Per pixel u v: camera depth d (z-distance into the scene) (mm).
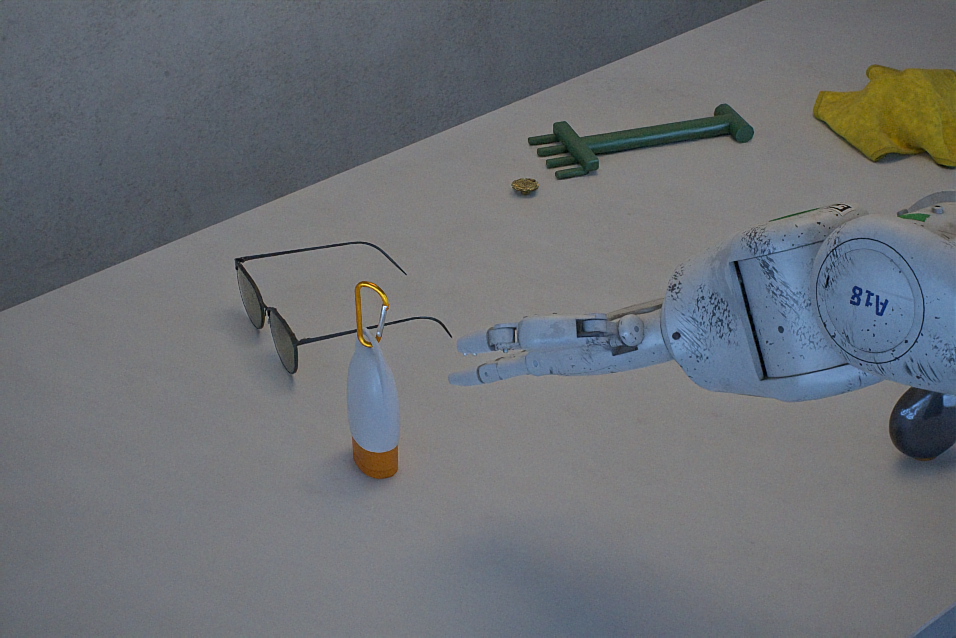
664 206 1718
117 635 1235
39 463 1395
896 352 1007
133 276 1621
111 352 1521
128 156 1816
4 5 1665
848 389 1065
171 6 1787
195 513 1343
